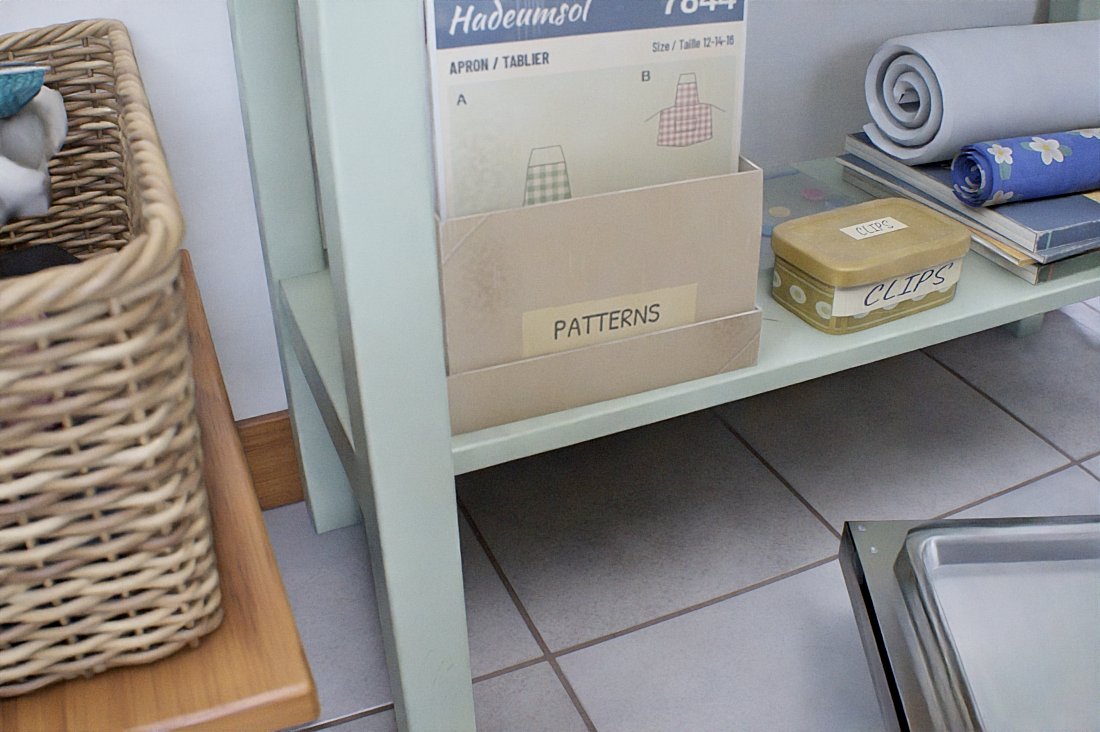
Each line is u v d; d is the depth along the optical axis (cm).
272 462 79.9
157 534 40.0
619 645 68.5
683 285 52.7
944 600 51.9
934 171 72.2
